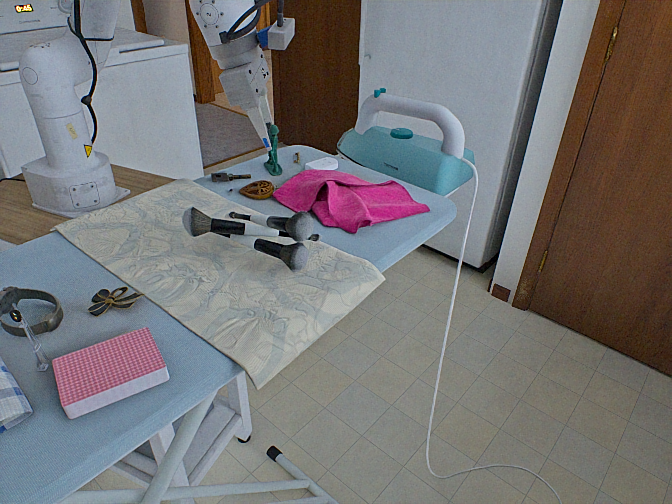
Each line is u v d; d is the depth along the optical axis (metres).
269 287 0.558
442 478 1.311
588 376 1.647
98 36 0.826
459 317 1.887
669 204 1.432
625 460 1.376
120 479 1.283
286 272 0.583
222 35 0.668
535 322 1.875
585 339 1.802
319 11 2.645
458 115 1.802
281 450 1.377
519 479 1.322
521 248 1.834
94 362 0.430
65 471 0.362
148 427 0.404
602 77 1.424
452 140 0.776
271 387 1.568
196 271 0.579
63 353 0.463
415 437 1.427
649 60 1.316
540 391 1.587
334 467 1.338
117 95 1.555
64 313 0.511
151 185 0.970
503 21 1.553
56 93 0.765
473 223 1.956
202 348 0.476
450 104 1.805
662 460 1.378
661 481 1.322
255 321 0.506
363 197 0.730
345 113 2.818
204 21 0.664
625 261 1.591
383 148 0.853
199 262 0.594
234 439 1.401
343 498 1.264
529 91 1.675
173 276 0.569
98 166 0.862
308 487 1.263
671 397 1.576
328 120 2.937
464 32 1.654
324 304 0.536
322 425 1.453
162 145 1.755
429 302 1.958
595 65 1.402
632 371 1.671
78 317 0.506
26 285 0.548
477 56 1.660
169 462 0.731
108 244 0.621
